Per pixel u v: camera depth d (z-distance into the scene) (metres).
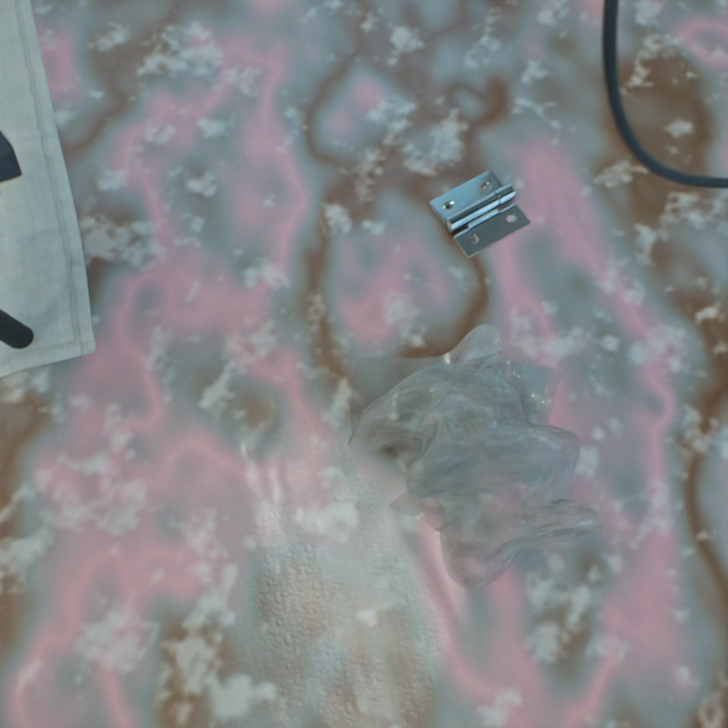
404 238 0.353
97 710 0.280
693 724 0.281
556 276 0.347
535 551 0.303
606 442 0.320
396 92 0.383
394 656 0.288
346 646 0.289
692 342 0.337
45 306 0.336
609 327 0.339
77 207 0.356
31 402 0.321
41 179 0.360
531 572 0.300
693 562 0.303
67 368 0.327
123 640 0.288
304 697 0.282
